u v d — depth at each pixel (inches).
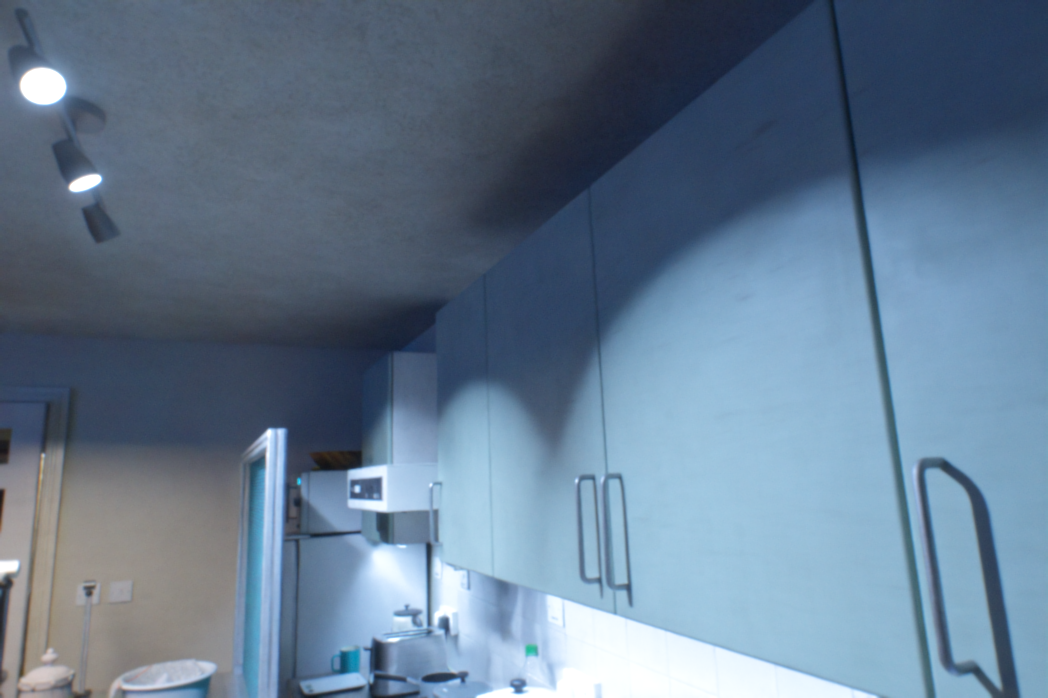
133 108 49.52
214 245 77.65
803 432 27.19
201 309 104.51
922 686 22.21
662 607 35.22
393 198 66.89
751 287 30.26
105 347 120.12
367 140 55.46
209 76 46.08
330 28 41.76
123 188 62.33
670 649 53.96
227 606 120.23
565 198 68.56
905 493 23.39
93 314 104.86
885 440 23.82
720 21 42.58
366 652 107.37
